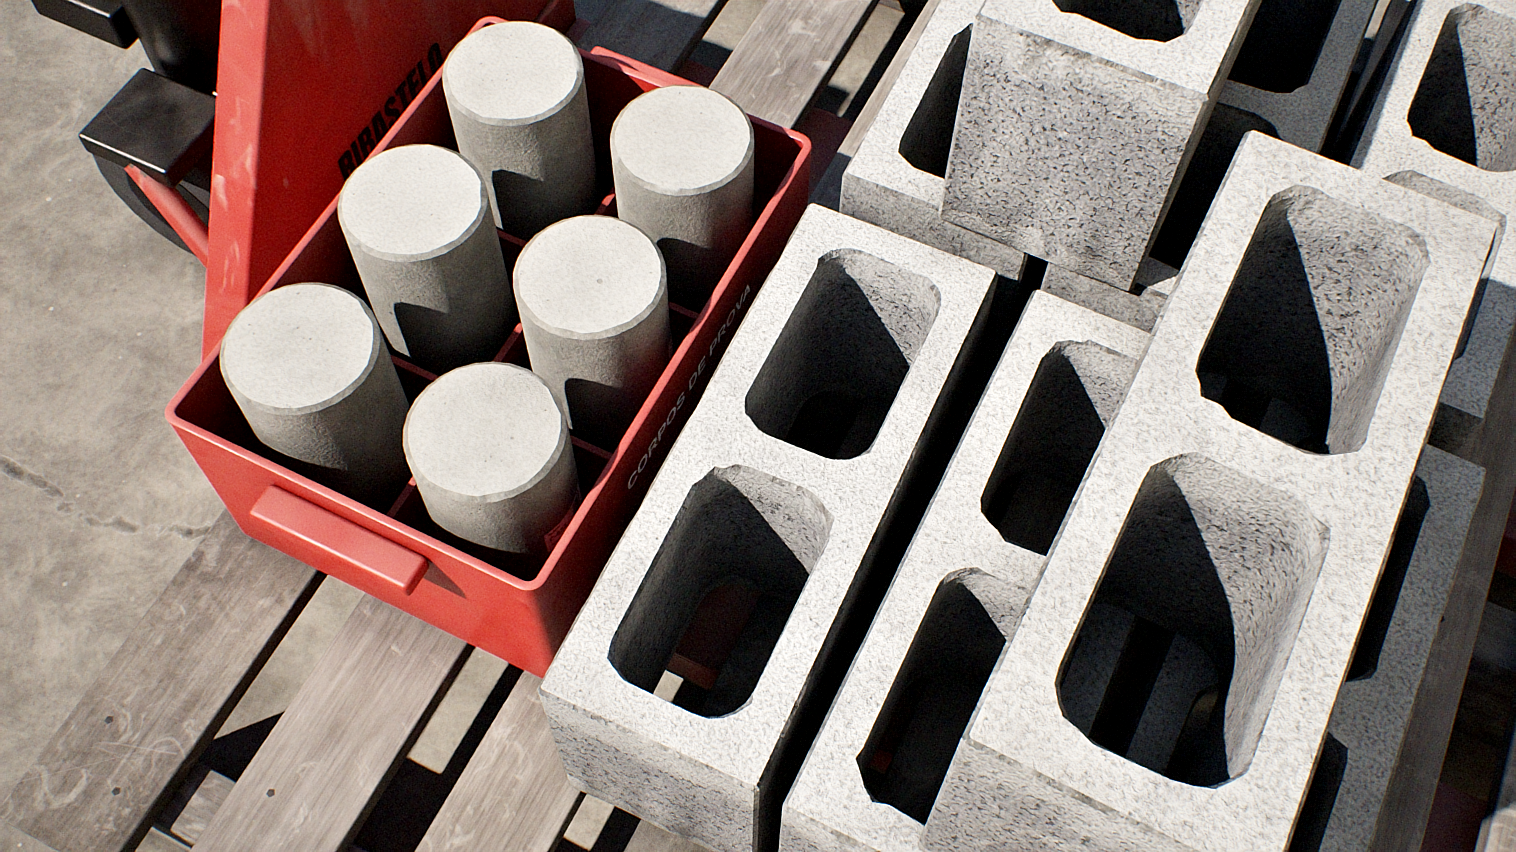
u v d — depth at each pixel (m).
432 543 0.904
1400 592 0.876
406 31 1.177
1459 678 1.051
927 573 0.877
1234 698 0.765
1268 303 0.873
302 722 1.022
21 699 1.176
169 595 1.067
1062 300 0.977
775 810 0.944
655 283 0.957
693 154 1.011
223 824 0.986
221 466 0.971
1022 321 0.968
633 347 0.963
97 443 1.293
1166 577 0.813
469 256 0.991
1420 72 1.083
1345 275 0.824
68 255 1.392
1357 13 1.112
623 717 0.831
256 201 1.082
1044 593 0.666
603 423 1.031
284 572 1.077
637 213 1.032
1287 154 0.796
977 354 1.070
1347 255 0.811
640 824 0.991
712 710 1.031
